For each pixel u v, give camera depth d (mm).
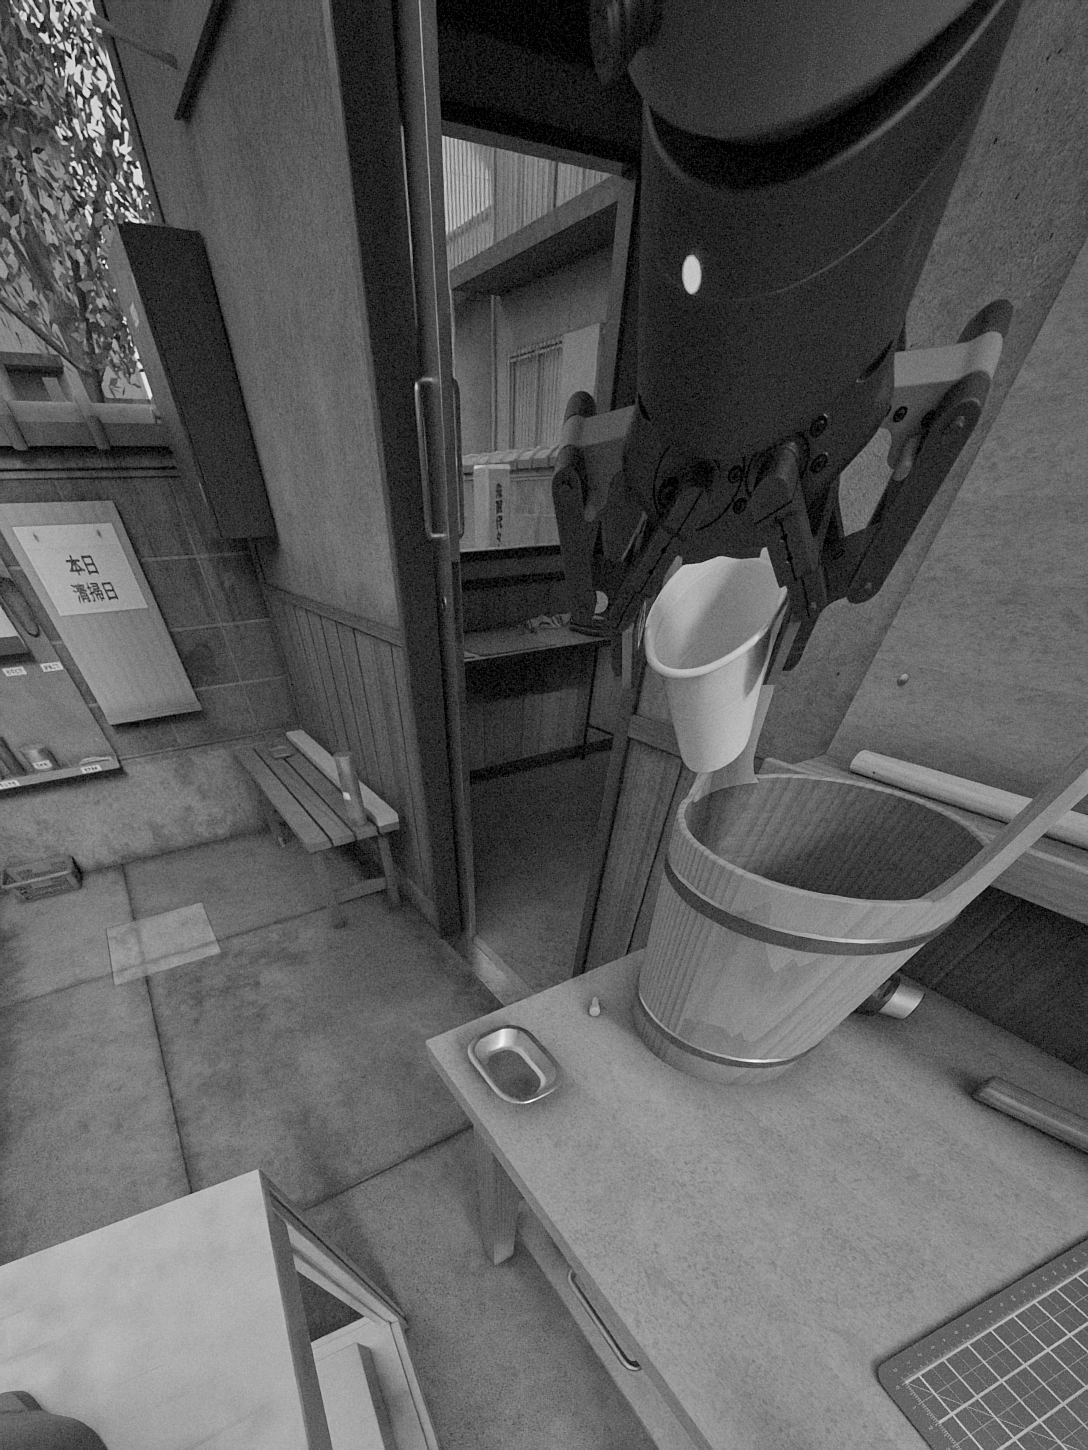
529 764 3146
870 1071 474
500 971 1834
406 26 685
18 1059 1597
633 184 1738
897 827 385
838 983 338
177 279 1248
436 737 1409
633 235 1812
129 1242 379
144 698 2063
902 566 434
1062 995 464
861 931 297
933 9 75
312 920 2086
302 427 1211
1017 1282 345
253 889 2262
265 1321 340
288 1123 1411
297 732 2325
